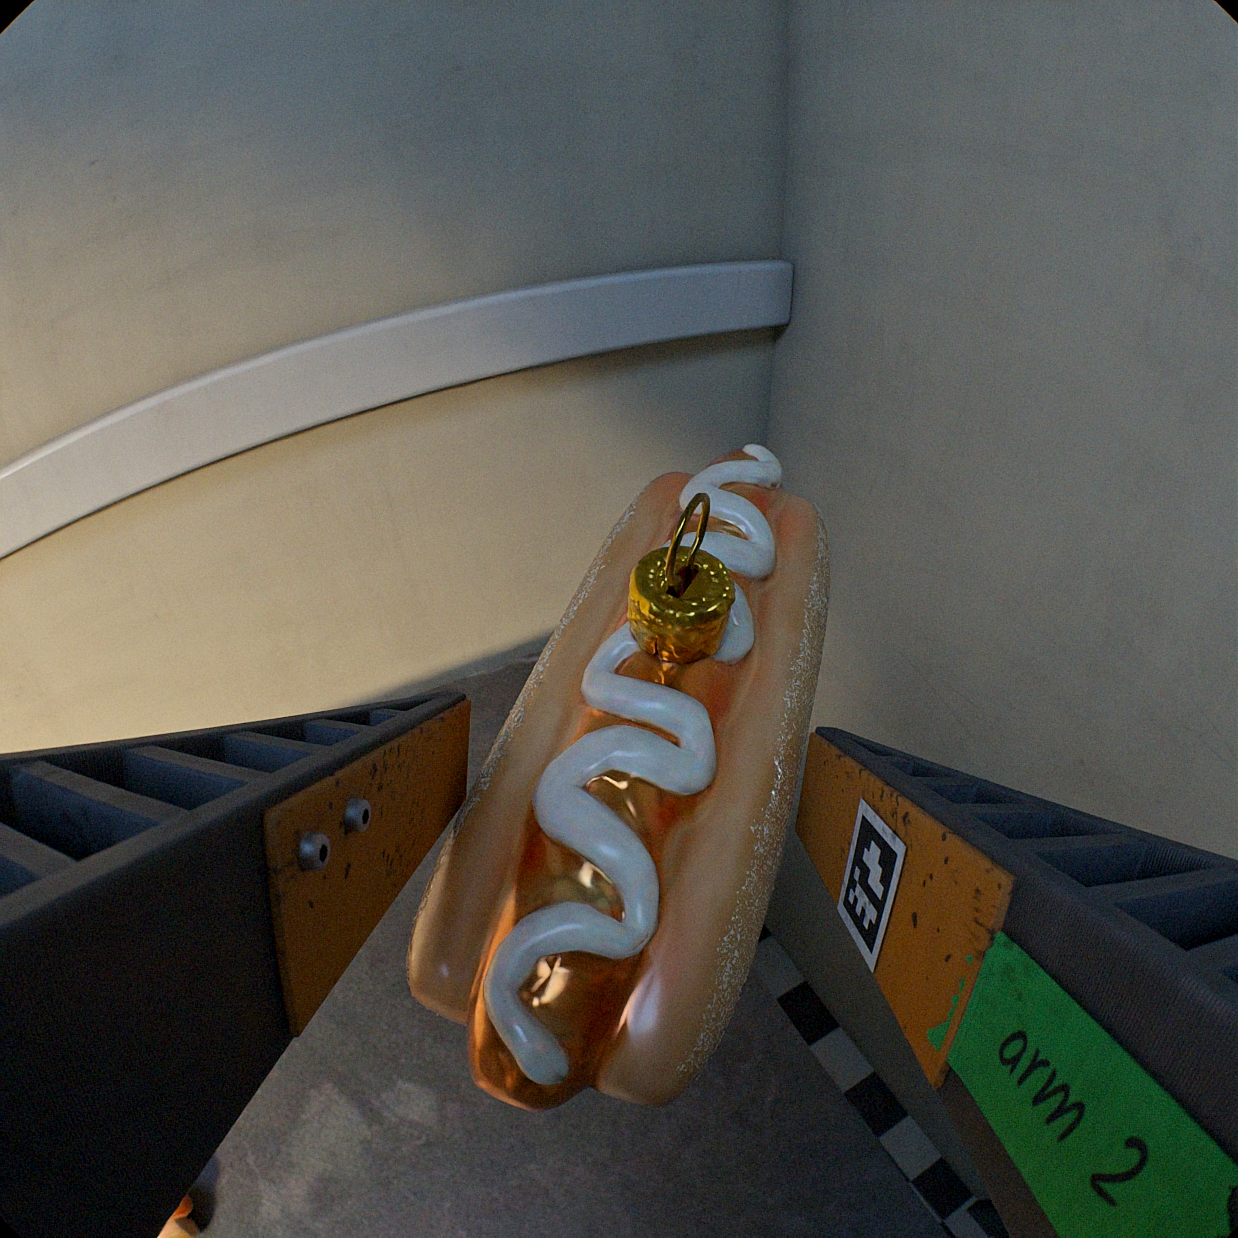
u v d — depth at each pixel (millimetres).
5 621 354
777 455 635
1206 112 153
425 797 89
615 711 101
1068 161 254
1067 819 59
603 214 427
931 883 59
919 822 64
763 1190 241
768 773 104
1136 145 207
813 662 123
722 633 104
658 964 83
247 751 63
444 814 100
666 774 94
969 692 502
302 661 532
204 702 500
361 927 65
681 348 532
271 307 357
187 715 498
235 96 254
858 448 530
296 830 50
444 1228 223
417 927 91
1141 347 272
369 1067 291
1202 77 140
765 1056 299
